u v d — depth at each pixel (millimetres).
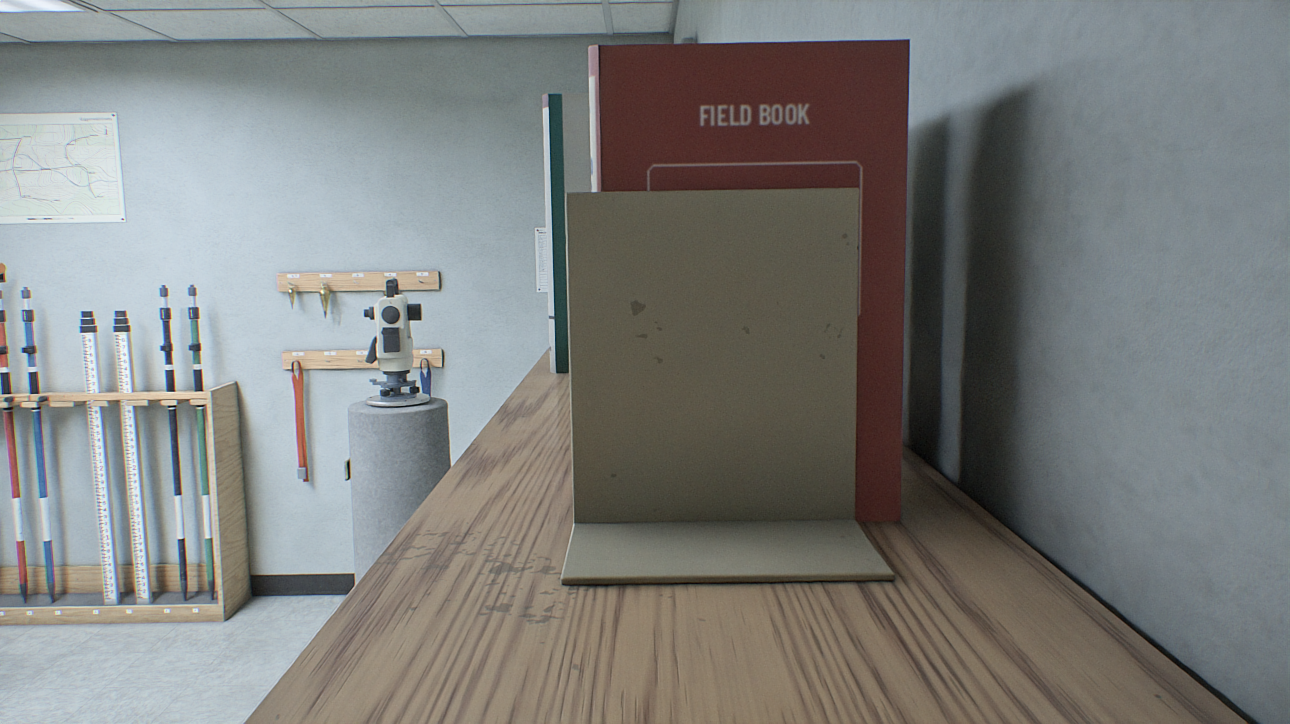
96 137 4255
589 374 380
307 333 4367
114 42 4199
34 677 3727
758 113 373
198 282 4339
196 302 4351
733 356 379
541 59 4209
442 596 319
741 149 375
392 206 4293
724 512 387
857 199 371
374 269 4329
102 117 4244
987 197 413
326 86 4227
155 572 4493
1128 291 294
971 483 439
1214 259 250
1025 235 373
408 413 3225
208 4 3559
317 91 4230
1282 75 223
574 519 388
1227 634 247
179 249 4320
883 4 584
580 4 3624
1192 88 259
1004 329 396
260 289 4342
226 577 4253
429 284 4319
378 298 4346
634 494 386
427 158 4265
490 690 253
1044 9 353
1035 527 367
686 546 356
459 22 3919
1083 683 252
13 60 4217
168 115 4245
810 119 373
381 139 4256
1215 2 248
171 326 4365
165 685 3639
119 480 4458
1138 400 290
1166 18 271
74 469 4452
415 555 361
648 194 371
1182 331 265
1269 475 230
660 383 381
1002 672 259
